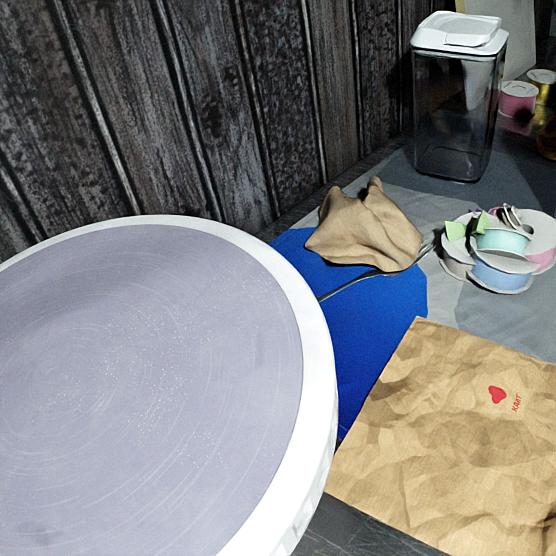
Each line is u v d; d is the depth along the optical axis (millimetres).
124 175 451
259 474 215
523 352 422
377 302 490
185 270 318
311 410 235
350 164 701
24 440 245
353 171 661
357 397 421
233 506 207
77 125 393
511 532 318
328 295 504
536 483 340
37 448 240
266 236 591
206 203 541
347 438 395
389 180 633
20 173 377
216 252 325
